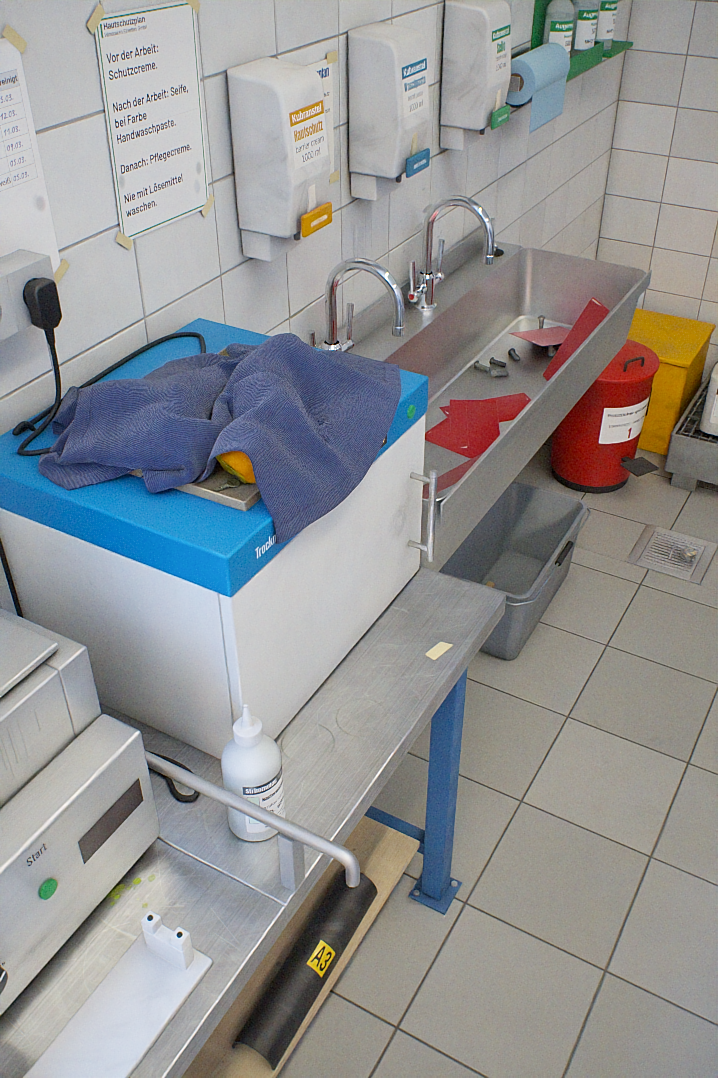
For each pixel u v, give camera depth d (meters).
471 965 1.951
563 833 2.200
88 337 1.458
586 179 3.277
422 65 1.858
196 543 1.126
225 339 1.552
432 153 2.251
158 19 1.389
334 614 1.412
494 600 1.602
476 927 2.017
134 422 1.227
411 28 2.005
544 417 2.110
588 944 1.986
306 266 1.924
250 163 1.606
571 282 2.627
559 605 2.822
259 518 1.165
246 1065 1.626
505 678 2.588
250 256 1.717
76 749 1.091
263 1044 1.616
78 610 1.320
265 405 1.228
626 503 3.231
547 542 2.935
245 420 1.196
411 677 1.462
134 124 1.408
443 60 2.145
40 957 1.069
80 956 1.110
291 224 1.637
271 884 1.183
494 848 2.170
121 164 1.409
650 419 3.418
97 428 1.237
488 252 2.173
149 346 1.522
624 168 3.426
